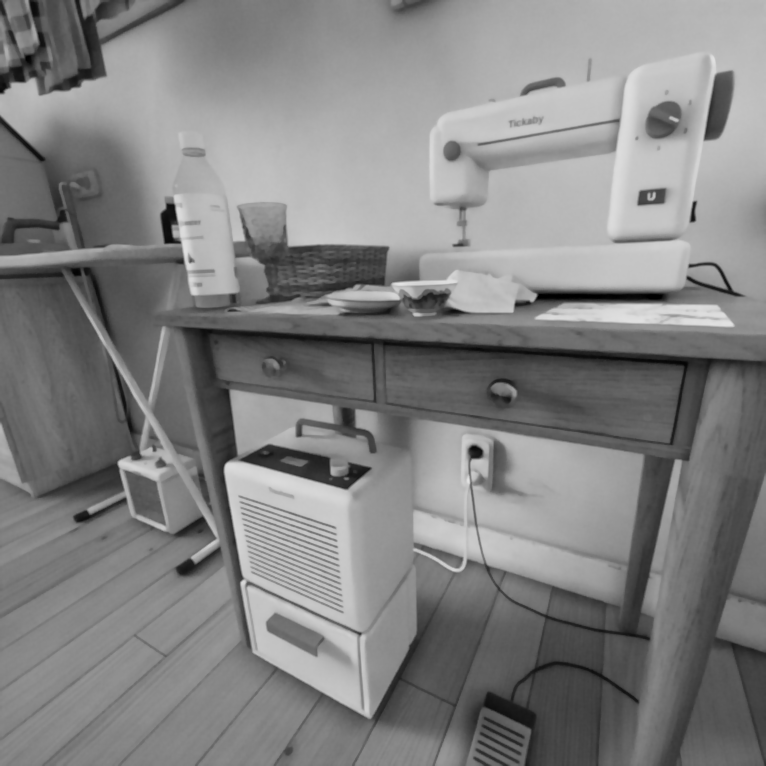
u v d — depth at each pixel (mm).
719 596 409
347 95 965
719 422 366
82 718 788
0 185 1420
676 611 434
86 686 849
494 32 792
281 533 720
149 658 905
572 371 427
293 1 964
